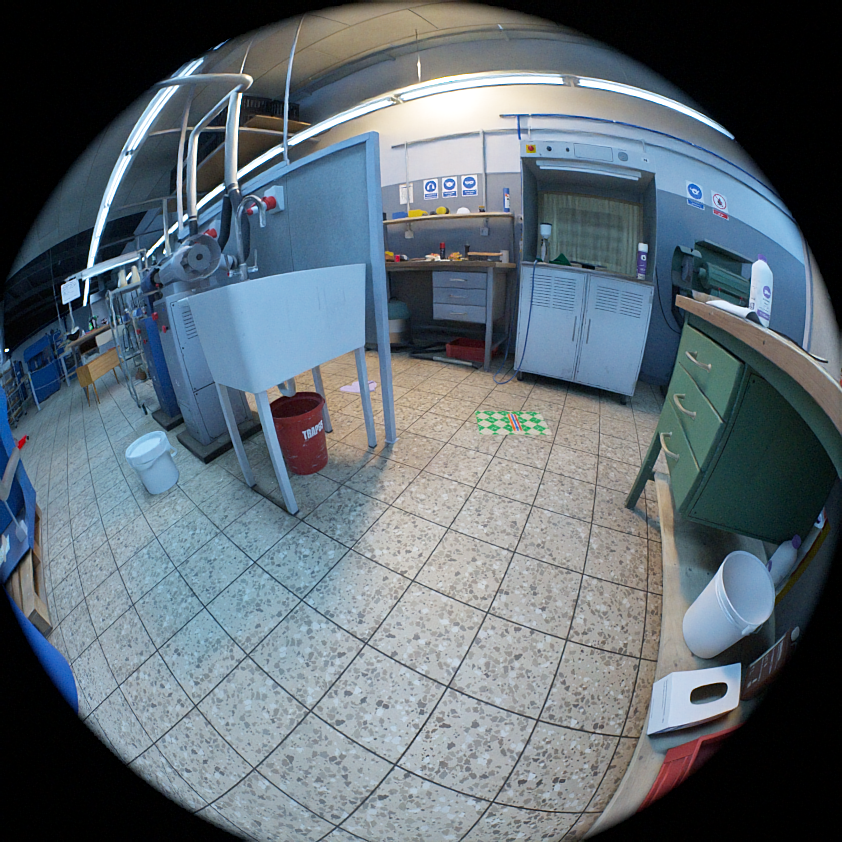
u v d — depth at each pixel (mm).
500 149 1858
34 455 1542
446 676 630
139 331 1590
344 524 1105
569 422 1682
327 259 1238
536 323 1916
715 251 1237
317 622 766
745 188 718
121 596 702
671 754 174
